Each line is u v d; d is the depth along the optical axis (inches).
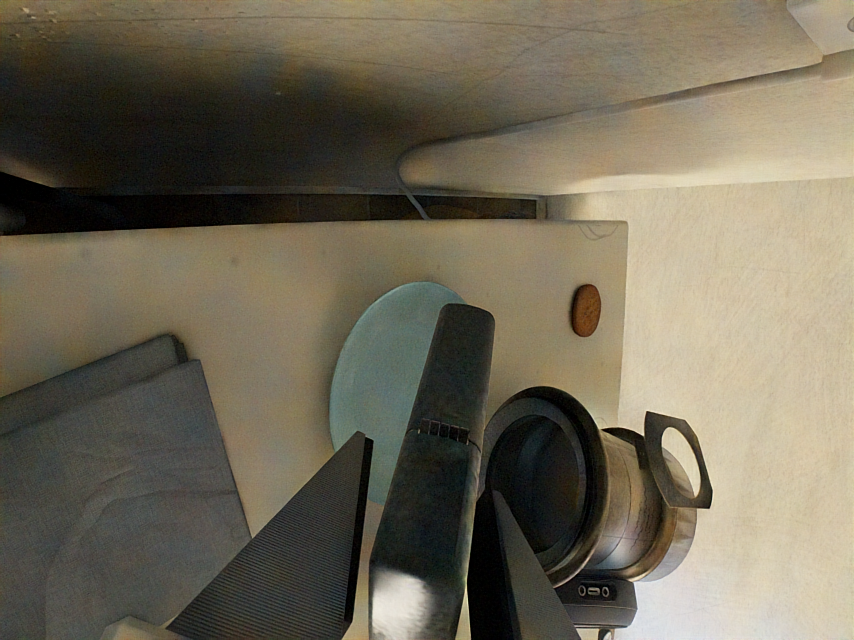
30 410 6.32
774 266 37.86
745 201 39.37
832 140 18.74
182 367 7.60
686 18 7.98
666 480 12.23
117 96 11.49
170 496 7.65
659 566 12.42
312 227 9.09
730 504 42.99
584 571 10.74
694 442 13.80
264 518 9.15
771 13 7.57
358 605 10.89
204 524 8.03
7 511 6.15
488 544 3.08
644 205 48.25
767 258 38.29
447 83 12.26
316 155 23.68
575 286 14.63
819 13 6.61
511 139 20.63
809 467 36.73
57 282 6.55
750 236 39.33
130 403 7.15
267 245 8.55
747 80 8.42
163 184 32.06
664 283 47.23
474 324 3.49
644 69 10.87
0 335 6.16
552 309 14.03
